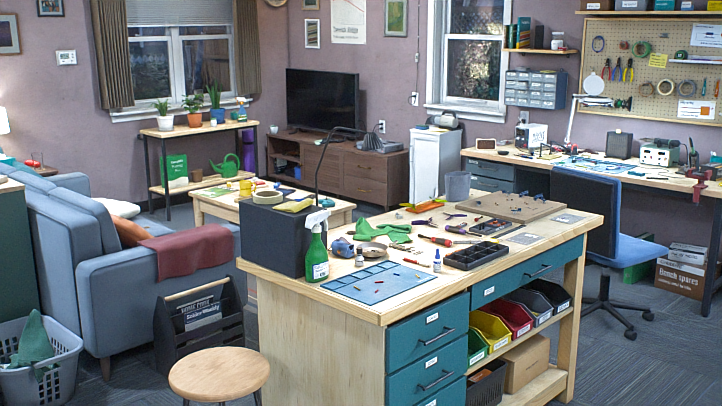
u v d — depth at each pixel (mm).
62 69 5413
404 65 5969
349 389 2235
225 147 6644
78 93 5537
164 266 3354
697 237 4521
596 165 4394
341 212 4609
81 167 5663
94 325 3178
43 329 3374
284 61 6969
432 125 5828
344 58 6457
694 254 4264
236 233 3664
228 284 3532
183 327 3366
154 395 3197
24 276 3441
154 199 6187
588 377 3345
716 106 4270
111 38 5536
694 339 3730
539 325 2821
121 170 5920
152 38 5998
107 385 3283
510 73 5081
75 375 3155
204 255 3518
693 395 3186
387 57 6087
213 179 6280
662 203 4639
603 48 4697
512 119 5324
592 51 4755
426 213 2997
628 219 4826
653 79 4504
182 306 3400
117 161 5879
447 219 2910
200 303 3456
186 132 5814
